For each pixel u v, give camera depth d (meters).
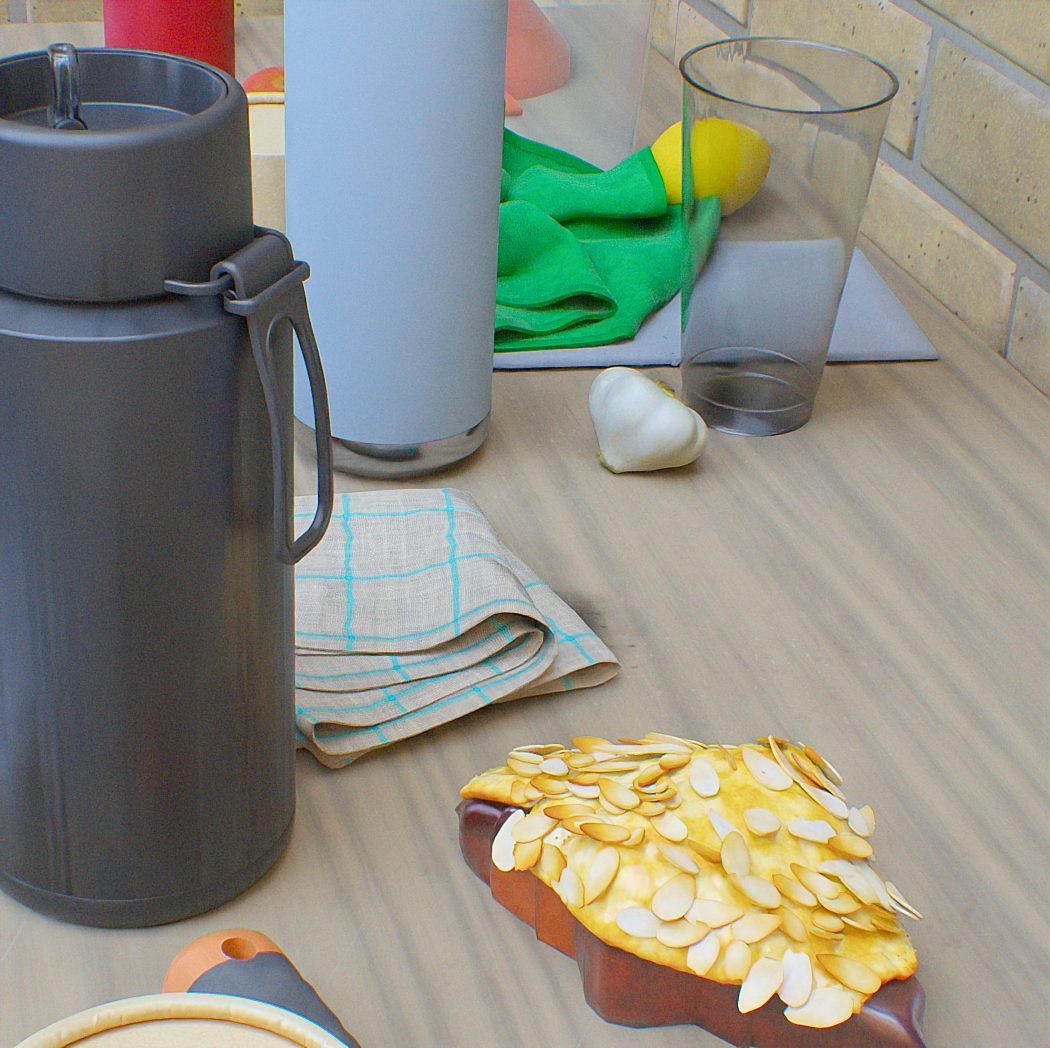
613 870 0.547
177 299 0.508
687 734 0.683
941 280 1.021
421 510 0.755
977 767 0.674
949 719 0.697
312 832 0.629
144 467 0.512
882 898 0.567
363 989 0.571
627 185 1.048
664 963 0.542
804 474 0.845
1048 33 0.908
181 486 0.519
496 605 0.685
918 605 0.760
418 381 0.796
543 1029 0.560
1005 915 0.611
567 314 0.941
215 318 0.506
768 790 0.576
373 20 0.728
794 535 0.801
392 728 0.661
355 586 0.719
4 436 0.510
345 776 0.654
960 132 0.989
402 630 0.697
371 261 0.771
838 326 0.962
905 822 0.647
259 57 1.292
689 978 0.554
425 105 0.744
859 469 0.851
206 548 0.532
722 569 0.776
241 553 0.541
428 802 0.645
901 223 1.056
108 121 0.532
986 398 0.915
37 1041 0.406
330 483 0.551
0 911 0.591
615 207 1.036
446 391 0.804
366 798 0.645
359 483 0.821
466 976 0.577
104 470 0.510
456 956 0.584
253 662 0.561
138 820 0.563
